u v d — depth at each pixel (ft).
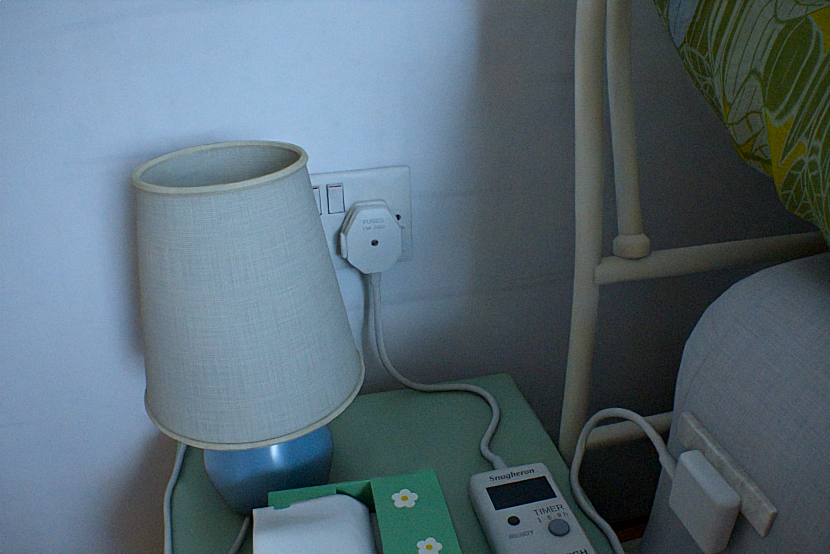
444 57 1.622
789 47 0.974
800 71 0.959
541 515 1.352
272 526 1.156
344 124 1.641
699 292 2.169
